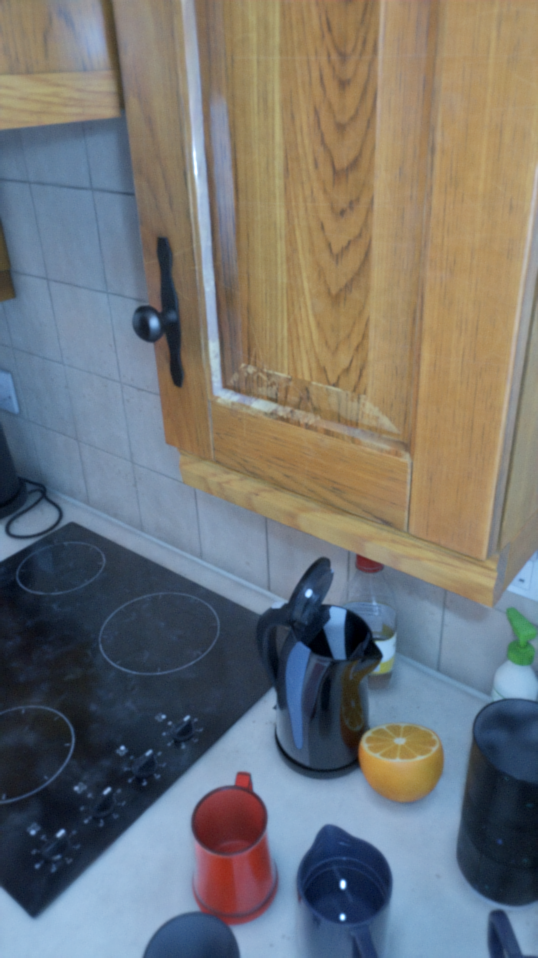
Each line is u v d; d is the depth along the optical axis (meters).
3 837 0.847
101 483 1.403
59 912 0.777
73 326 1.250
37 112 0.494
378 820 0.856
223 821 0.801
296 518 0.638
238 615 1.167
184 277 0.576
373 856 0.719
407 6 0.396
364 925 0.653
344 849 0.736
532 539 0.585
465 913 0.762
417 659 1.063
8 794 0.896
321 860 0.738
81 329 1.239
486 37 0.373
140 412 1.233
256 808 0.771
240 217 0.520
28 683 1.055
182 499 1.261
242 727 0.980
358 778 0.906
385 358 0.497
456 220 0.421
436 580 0.569
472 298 0.435
